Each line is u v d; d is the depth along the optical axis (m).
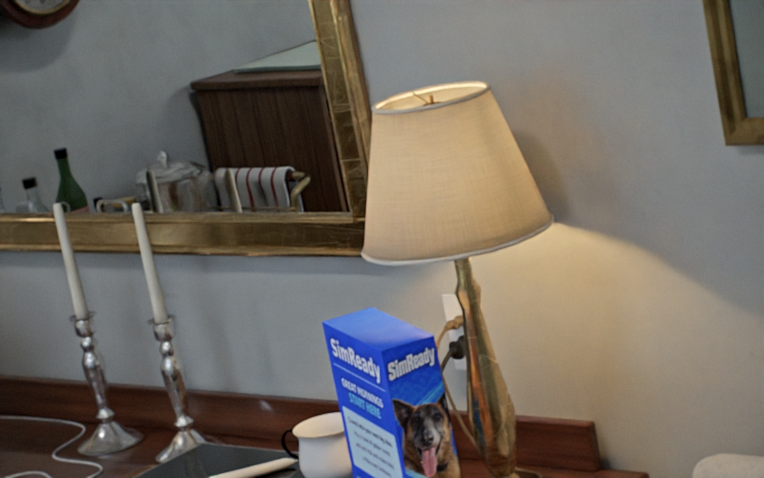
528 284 3.092
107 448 3.593
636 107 2.879
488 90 2.842
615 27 2.864
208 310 3.563
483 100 2.823
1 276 3.904
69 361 3.846
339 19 3.139
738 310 2.865
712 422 2.947
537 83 2.977
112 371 3.774
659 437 3.015
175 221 3.502
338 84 3.182
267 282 3.450
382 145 2.832
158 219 3.529
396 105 2.932
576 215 2.998
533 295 3.091
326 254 3.287
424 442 2.732
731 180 2.814
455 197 2.788
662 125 2.860
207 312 3.566
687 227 2.881
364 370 2.775
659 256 2.925
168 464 3.349
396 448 2.737
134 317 3.693
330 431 3.127
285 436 3.125
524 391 3.156
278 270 3.425
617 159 2.924
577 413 3.101
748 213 2.811
